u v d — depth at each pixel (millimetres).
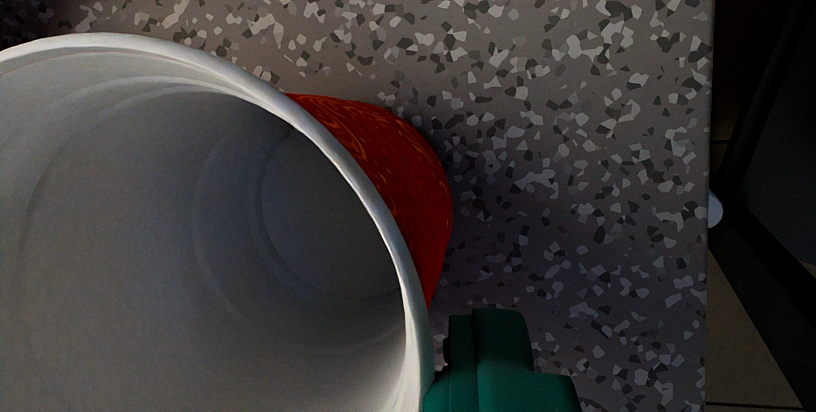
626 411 209
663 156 197
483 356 106
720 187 934
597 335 208
